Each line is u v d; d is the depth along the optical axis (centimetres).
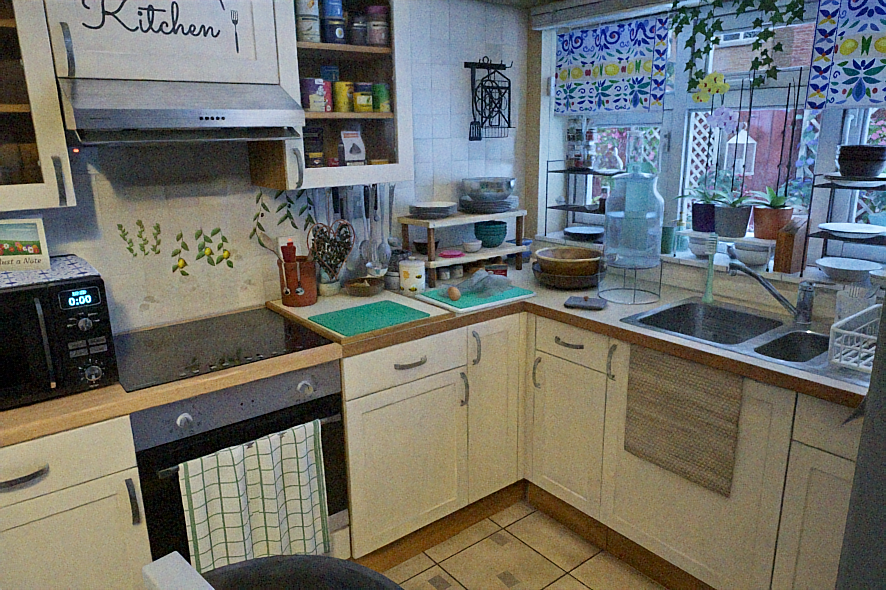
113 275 203.0
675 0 223.1
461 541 241.5
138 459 160.5
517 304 234.3
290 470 183.4
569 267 245.4
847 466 156.7
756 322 213.7
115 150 196.6
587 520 238.8
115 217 200.2
